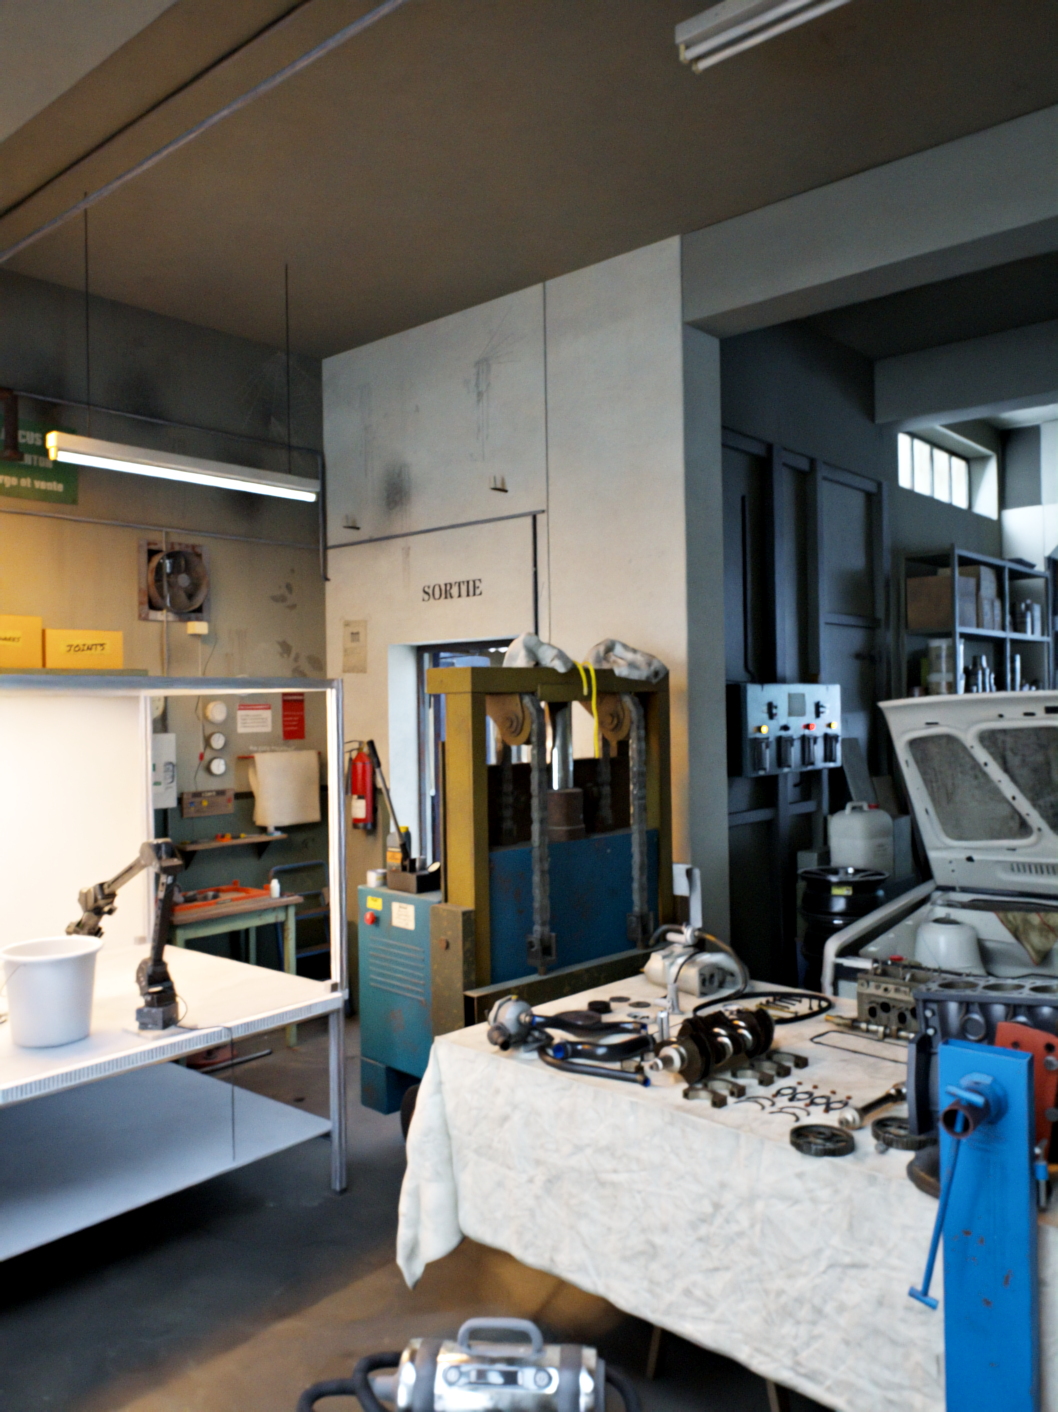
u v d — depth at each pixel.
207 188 4.138
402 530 5.765
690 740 4.611
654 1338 2.735
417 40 3.240
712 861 4.729
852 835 5.303
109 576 5.208
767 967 5.446
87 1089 4.251
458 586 5.491
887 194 4.017
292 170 4.011
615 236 4.624
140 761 4.644
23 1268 3.344
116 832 4.565
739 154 3.948
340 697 3.827
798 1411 2.611
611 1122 2.588
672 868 4.377
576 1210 2.659
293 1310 3.086
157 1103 4.087
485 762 3.695
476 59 3.341
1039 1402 1.882
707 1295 2.399
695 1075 2.616
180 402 5.510
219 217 4.384
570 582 5.017
